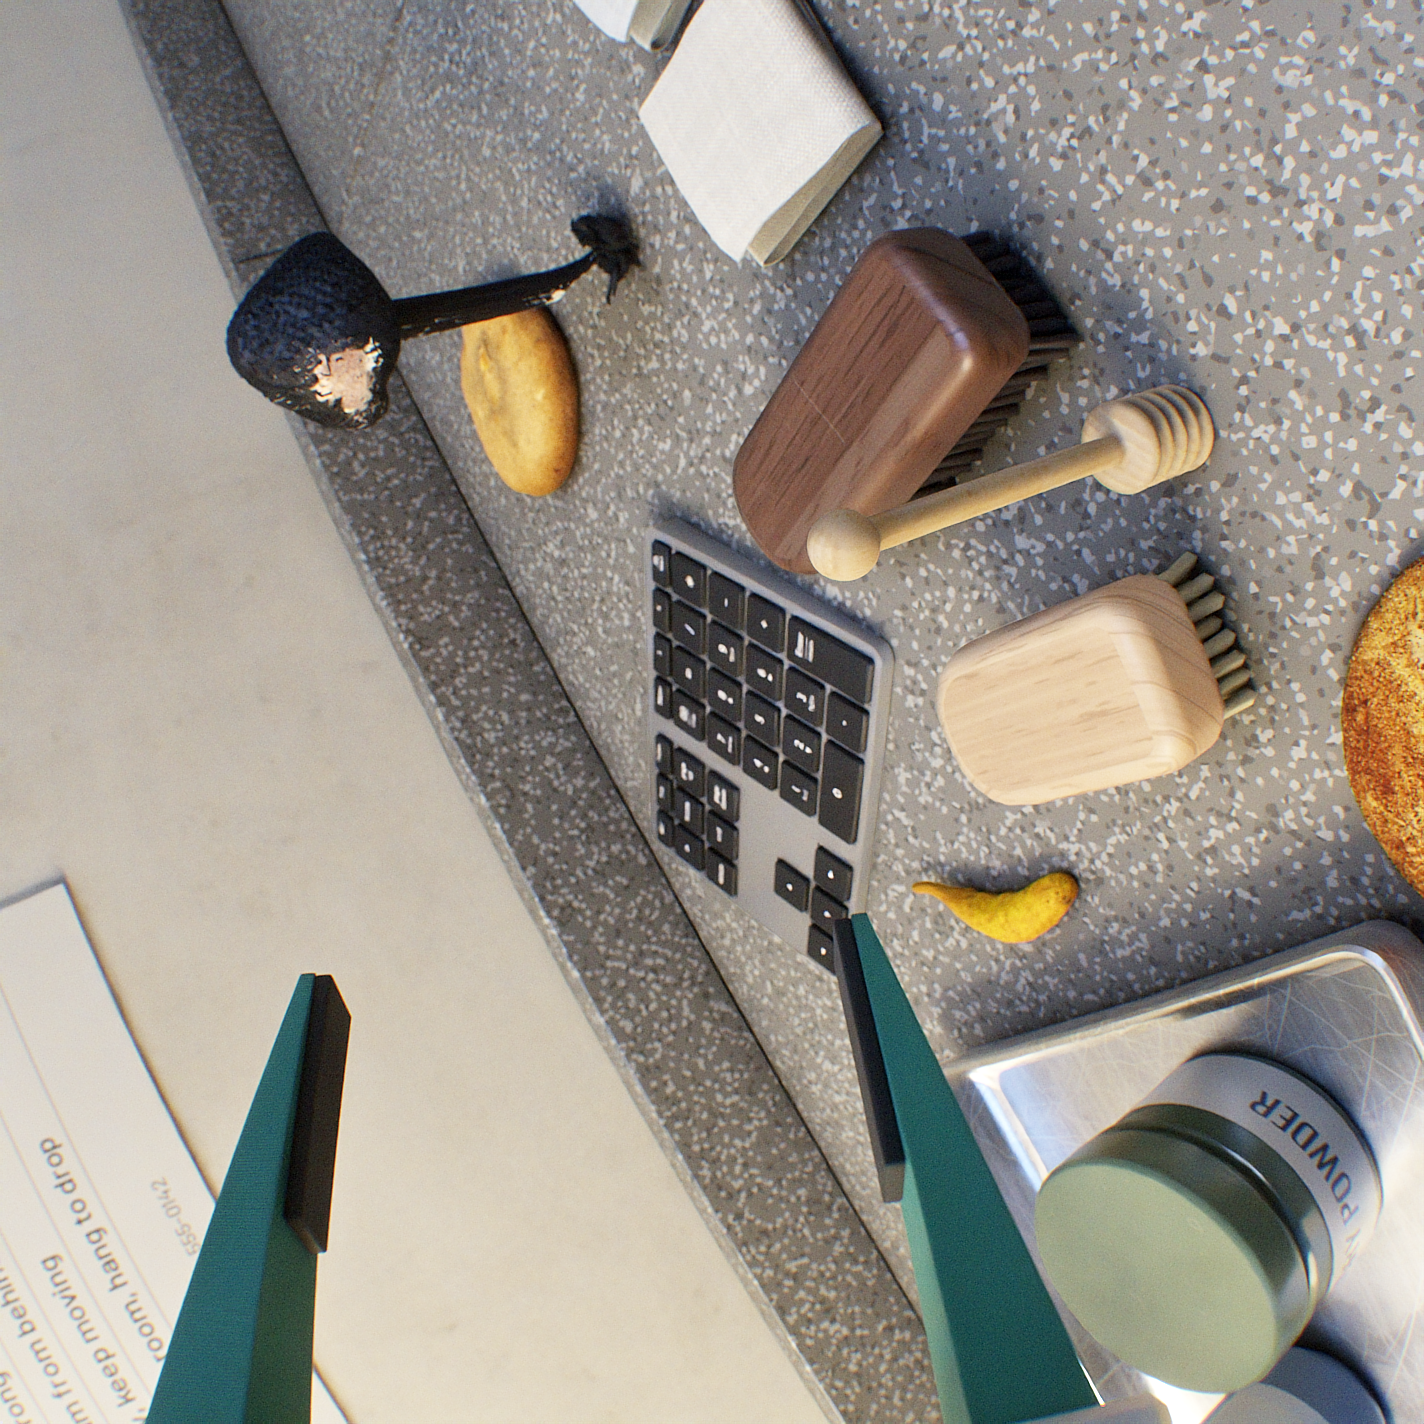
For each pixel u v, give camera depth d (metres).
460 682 0.542
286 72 0.587
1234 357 0.244
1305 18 0.196
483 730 0.538
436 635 0.546
